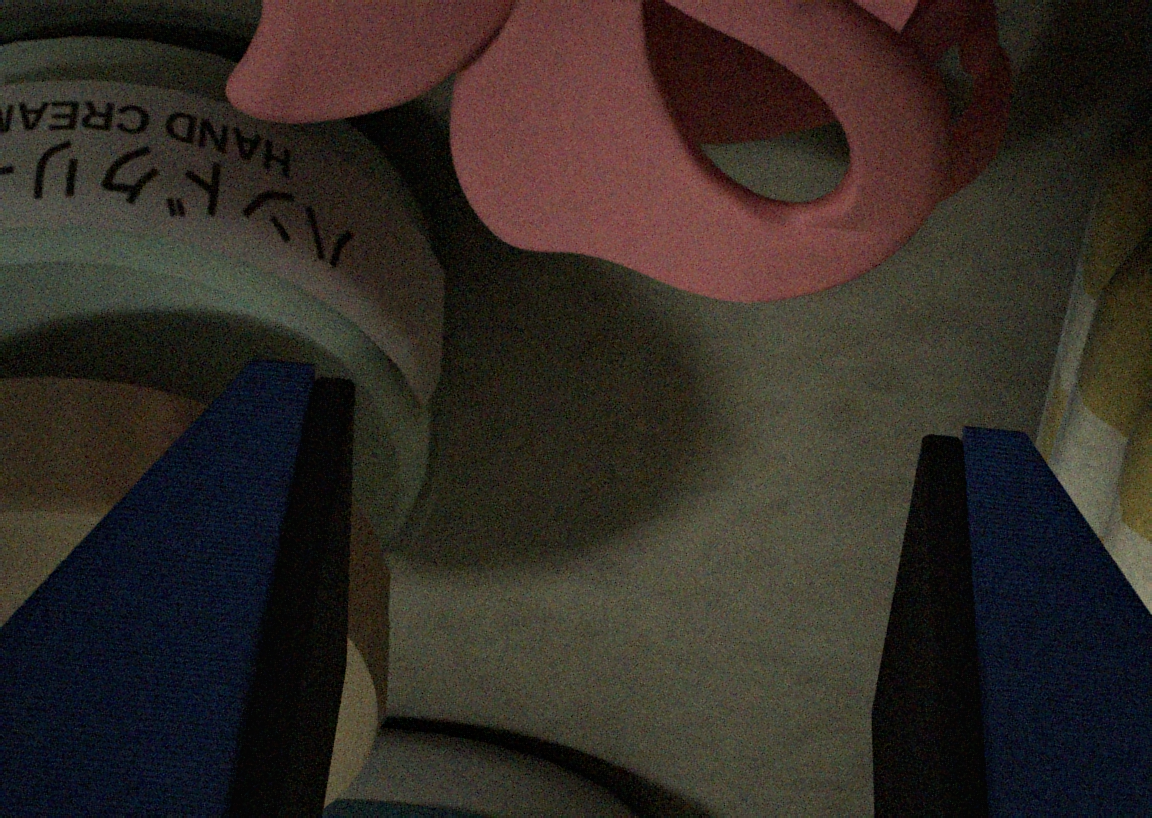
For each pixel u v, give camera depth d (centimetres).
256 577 13.4
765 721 36.1
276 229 25.4
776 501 32.6
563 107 23.3
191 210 25.0
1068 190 28.7
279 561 13.7
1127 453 26.8
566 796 35.9
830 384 31.0
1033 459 14.7
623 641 34.7
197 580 13.3
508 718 35.9
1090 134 28.1
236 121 25.8
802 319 30.2
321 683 14.3
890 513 32.8
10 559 24.1
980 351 30.6
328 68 22.3
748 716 36.0
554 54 22.8
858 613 34.4
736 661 35.1
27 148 25.1
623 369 30.7
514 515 32.7
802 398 31.2
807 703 35.8
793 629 34.6
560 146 23.8
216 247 25.1
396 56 22.3
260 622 13.1
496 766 35.6
